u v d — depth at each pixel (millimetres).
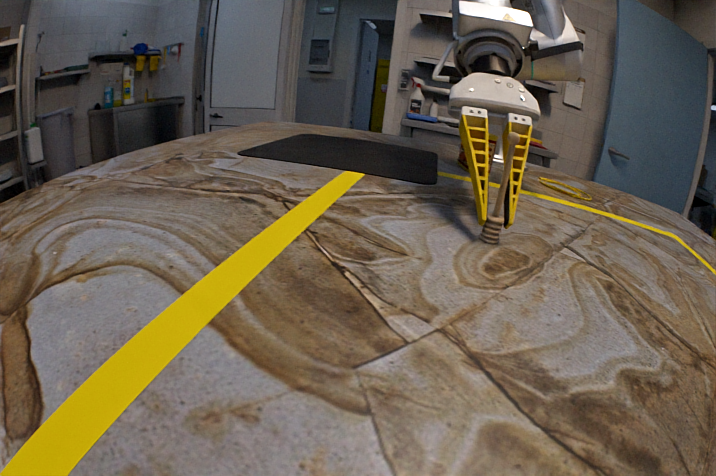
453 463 91
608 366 133
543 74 396
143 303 150
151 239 218
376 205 342
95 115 1979
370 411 115
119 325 129
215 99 2421
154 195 304
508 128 287
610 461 75
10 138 1198
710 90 869
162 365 115
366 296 191
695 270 269
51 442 53
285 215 290
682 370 111
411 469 90
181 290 169
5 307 98
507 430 104
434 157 663
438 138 1744
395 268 225
